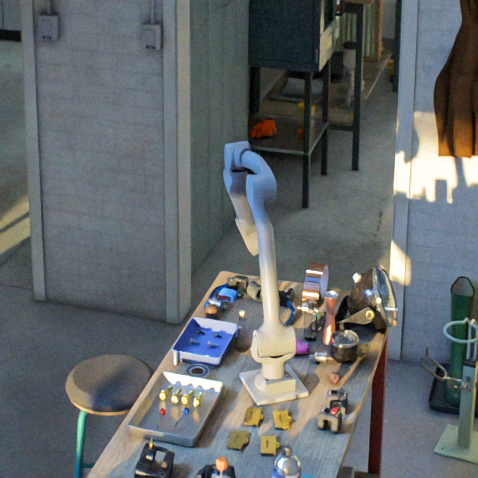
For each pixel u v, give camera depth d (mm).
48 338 5321
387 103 8270
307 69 6370
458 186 4870
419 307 5080
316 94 7381
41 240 5537
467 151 4729
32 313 5526
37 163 5421
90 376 3827
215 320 3533
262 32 6384
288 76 7861
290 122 6965
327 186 6921
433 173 4886
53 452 4542
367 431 4689
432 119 4819
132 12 5074
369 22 8112
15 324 5431
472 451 4556
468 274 4969
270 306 3206
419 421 4753
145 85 5158
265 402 3185
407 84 4795
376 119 7970
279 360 3214
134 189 5324
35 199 5481
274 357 3255
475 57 4615
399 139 4874
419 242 4993
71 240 5502
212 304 3603
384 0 9146
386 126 7849
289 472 2626
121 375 3835
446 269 4992
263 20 6363
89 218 5438
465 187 4862
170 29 5033
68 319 5479
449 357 5107
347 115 7180
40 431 4667
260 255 3215
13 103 8213
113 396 3724
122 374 3840
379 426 3818
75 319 5480
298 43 6342
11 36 9618
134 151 5268
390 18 9174
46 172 5435
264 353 3194
